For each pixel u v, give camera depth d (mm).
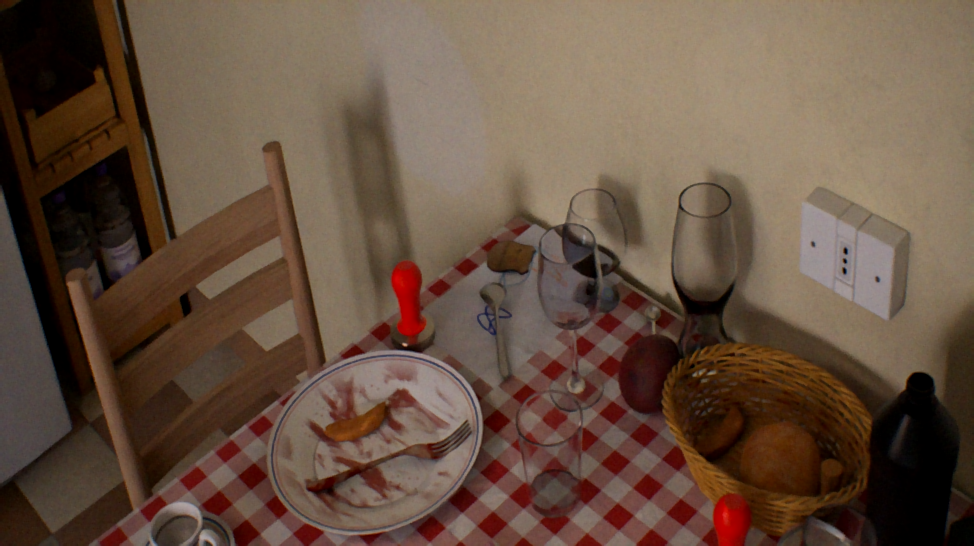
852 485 1294
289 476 1481
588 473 1454
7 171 3149
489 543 1376
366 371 1596
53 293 2766
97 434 2802
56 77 2895
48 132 2662
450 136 1919
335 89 2136
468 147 1892
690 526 1380
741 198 1489
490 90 1796
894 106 1268
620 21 1537
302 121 2270
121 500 2646
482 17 1747
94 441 2786
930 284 1315
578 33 1605
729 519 1263
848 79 1301
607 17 1552
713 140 1489
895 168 1296
